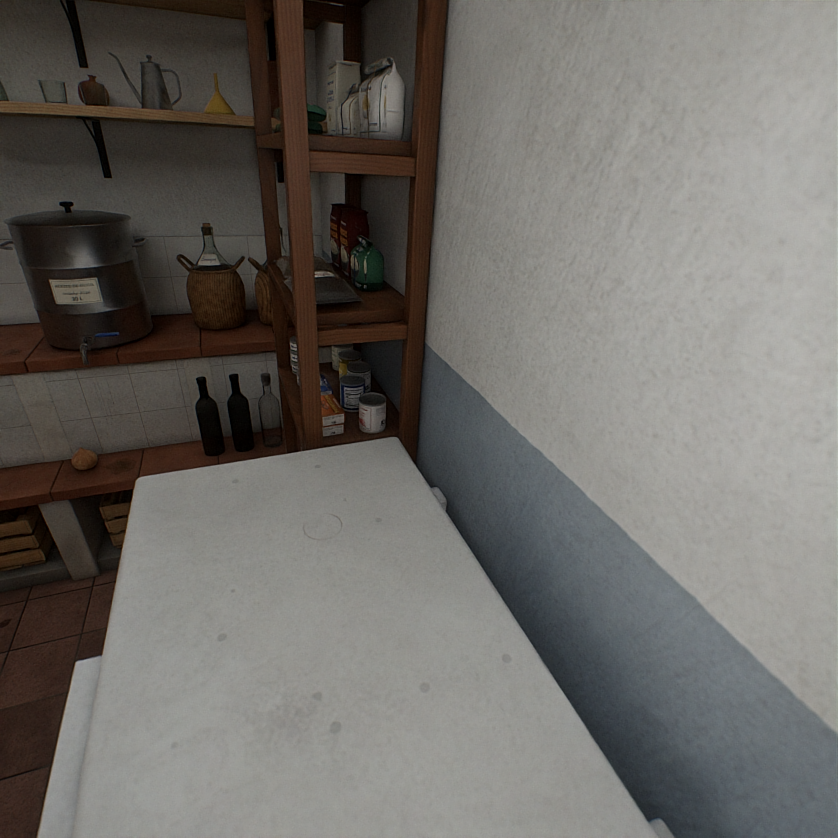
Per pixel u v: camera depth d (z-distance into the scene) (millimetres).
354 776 473
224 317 1692
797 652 372
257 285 1718
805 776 376
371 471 936
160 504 811
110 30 1381
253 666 569
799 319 340
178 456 1649
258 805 445
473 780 476
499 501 816
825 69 300
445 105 797
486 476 849
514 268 676
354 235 1142
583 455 592
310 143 787
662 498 484
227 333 1694
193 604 640
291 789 459
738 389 392
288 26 670
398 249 1109
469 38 697
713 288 400
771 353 363
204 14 1441
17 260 1565
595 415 561
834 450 330
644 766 559
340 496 863
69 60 1379
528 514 733
